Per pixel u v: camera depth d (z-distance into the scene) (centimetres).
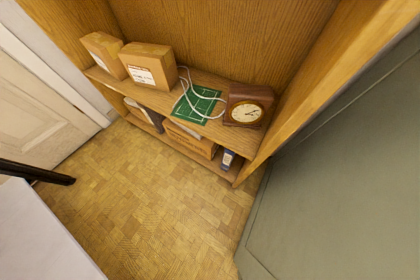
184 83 53.4
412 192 13.9
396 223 13.9
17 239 44.6
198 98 47.9
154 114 68.7
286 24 32.6
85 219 67.0
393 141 18.1
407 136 16.8
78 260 41.1
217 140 38.4
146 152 86.4
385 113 21.3
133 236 62.5
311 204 27.5
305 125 52.8
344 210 20.1
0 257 42.2
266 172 72.2
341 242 18.3
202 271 55.2
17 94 58.5
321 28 30.0
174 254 58.4
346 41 12.0
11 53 51.9
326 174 27.5
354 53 11.0
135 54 41.9
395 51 25.1
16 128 62.4
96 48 45.7
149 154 85.6
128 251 59.6
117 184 75.9
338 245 18.5
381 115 21.8
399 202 14.5
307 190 31.0
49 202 72.1
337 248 18.4
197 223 64.3
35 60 57.6
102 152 87.7
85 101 80.1
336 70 12.4
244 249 49.4
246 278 37.6
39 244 43.7
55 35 49.8
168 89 49.5
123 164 82.5
